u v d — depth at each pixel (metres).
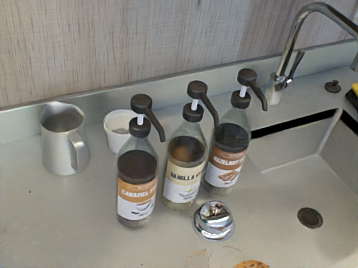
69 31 0.826
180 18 0.921
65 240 0.772
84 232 0.788
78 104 0.939
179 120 1.036
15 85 0.855
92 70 0.913
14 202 0.818
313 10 0.911
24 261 0.735
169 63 0.996
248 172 0.939
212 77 1.069
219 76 1.078
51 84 0.891
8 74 0.831
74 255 0.753
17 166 0.881
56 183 0.861
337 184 1.198
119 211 0.773
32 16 0.772
